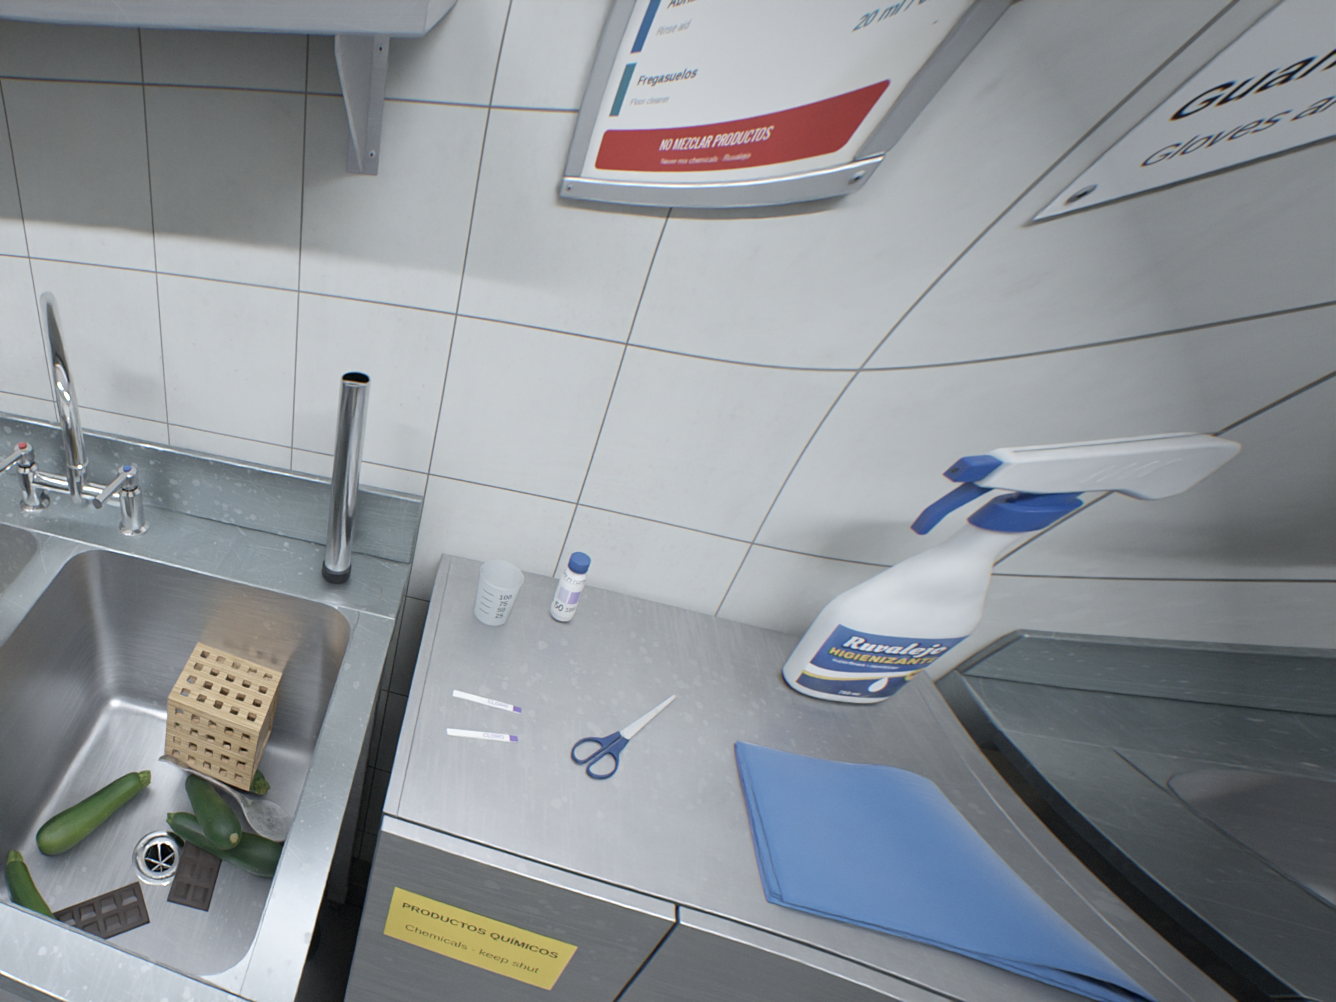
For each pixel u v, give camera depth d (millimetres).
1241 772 842
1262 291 720
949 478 709
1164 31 654
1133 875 768
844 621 803
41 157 923
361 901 1684
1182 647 863
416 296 873
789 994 694
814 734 831
